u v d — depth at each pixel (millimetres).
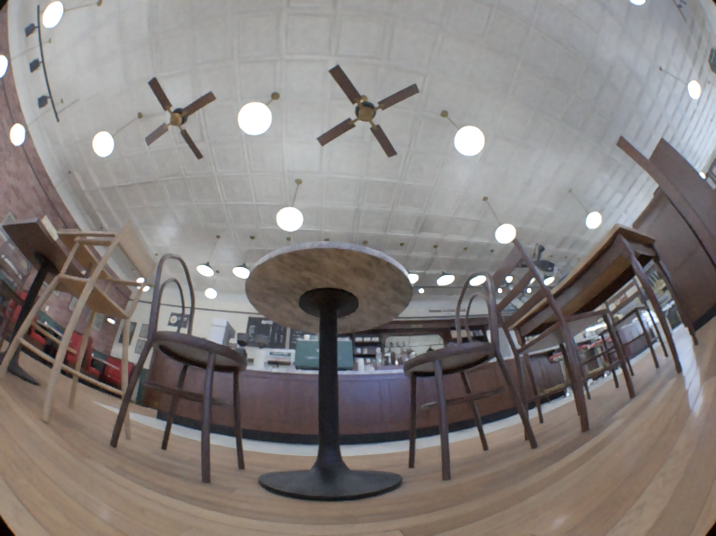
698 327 648
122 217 3802
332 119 2988
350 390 2760
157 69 1893
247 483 506
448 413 2675
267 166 3497
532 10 1491
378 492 475
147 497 196
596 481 169
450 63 2346
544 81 2304
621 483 115
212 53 1991
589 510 109
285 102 2732
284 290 957
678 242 951
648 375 687
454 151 3428
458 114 2932
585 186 3770
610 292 1161
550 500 196
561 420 902
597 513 93
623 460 169
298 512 338
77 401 725
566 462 324
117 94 1913
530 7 1469
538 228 4823
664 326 459
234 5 1544
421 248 5252
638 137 2504
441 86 2620
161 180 3333
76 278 551
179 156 3081
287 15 1803
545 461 402
